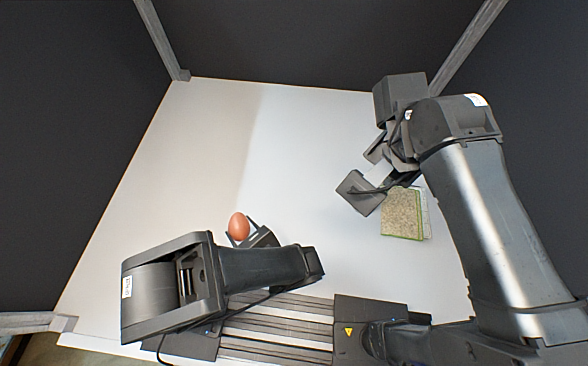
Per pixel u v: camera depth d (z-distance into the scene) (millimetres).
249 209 765
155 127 927
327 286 657
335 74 961
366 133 910
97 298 645
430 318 585
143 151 874
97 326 614
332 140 895
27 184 536
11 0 470
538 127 523
